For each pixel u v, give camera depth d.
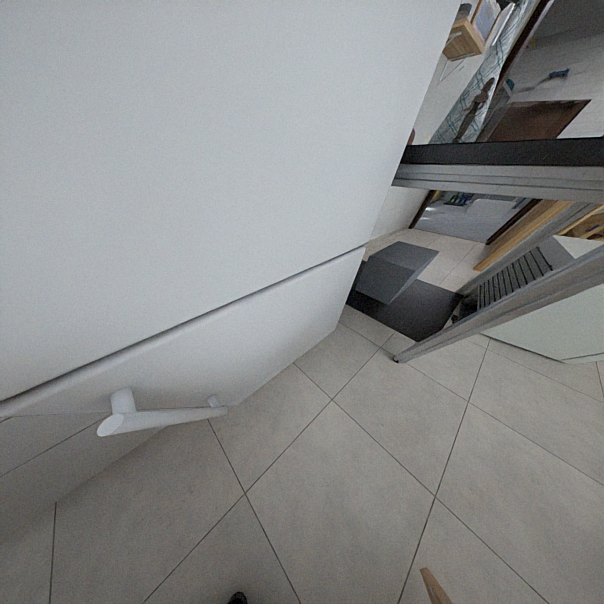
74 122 0.077
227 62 0.093
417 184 0.307
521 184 0.237
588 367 0.766
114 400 0.190
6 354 0.114
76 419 0.262
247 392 0.577
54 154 0.079
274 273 0.243
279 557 0.393
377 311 0.762
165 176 0.107
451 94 1.094
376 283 0.756
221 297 0.207
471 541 0.412
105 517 0.435
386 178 0.266
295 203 0.185
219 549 0.401
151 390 0.238
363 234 0.346
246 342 0.328
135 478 0.489
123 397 0.194
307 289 0.347
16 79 0.064
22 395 0.145
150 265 0.134
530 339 0.767
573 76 2.384
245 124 0.115
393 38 0.139
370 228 0.348
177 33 0.078
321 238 0.260
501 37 0.390
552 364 0.776
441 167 0.273
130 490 0.471
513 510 0.449
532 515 0.443
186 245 0.142
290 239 0.218
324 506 0.452
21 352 0.119
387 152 0.227
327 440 0.559
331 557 0.394
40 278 0.101
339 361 0.780
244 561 0.389
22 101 0.067
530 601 0.356
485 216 2.930
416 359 0.791
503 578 0.375
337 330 0.924
